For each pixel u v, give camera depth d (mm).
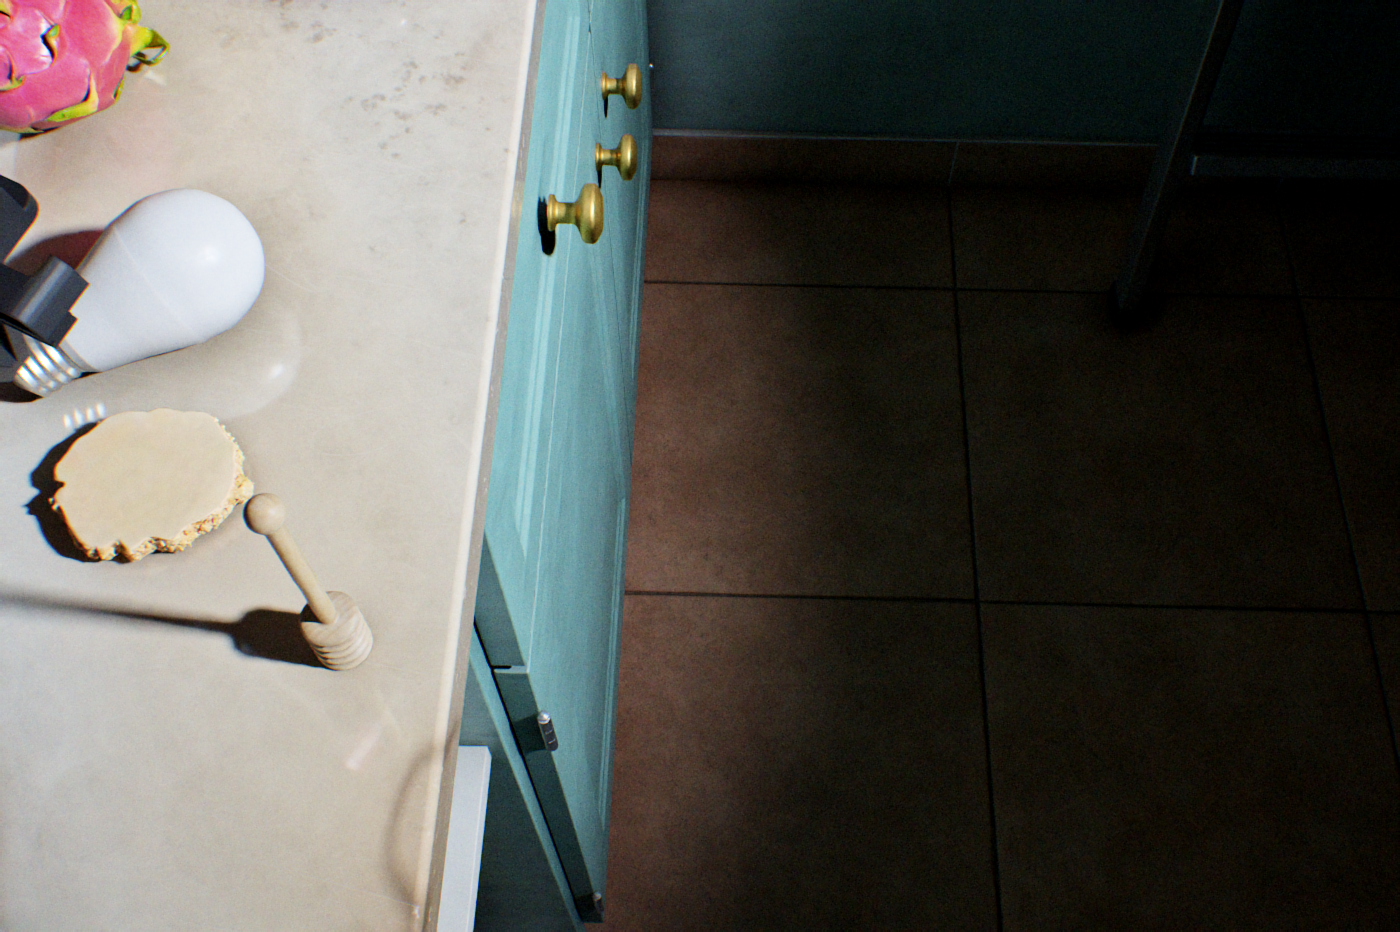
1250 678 1454
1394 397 1621
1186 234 1737
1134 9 1526
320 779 486
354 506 538
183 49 655
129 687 502
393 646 510
